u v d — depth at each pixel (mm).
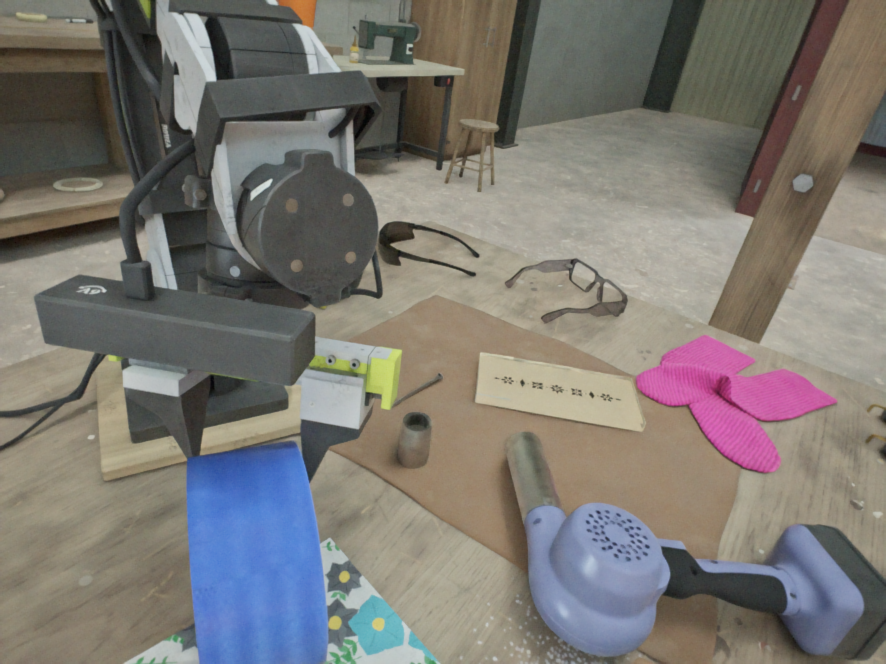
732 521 522
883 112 8268
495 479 529
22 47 2016
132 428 487
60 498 451
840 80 878
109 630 368
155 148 437
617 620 357
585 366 722
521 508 458
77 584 392
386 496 496
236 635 281
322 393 331
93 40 2188
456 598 419
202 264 473
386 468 523
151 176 254
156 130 437
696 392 685
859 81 865
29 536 419
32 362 593
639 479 554
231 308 257
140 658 354
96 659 352
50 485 461
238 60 270
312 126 281
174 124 303
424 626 397
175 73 284
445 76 4004
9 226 2247
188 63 259
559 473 545
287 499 309
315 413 335
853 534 527
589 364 729
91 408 545
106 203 2514
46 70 2145
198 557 281
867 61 852
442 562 444
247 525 295
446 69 4005
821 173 933
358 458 529
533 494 455
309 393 332
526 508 450
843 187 6027
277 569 290
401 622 396
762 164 4346
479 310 820
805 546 416
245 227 255
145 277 250
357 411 331
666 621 422
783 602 393
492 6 4435
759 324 1072
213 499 301
